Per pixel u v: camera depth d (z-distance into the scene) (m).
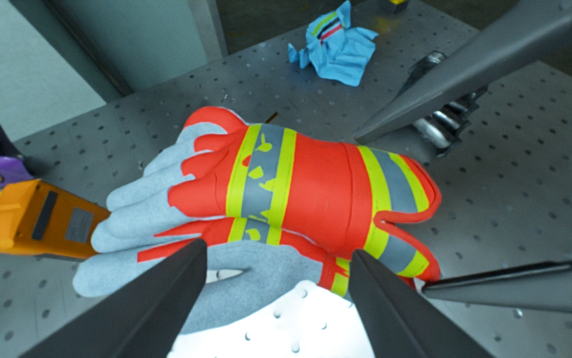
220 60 0.647
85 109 0.836
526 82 0.578
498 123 0.513
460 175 0.450
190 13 0.647
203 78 0.610
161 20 0.719
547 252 0.376
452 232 0.395
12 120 0.735
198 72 0.623
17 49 0.627
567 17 0.111
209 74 0.618
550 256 0.373
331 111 0.542
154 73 0.998
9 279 0.372
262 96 0.571
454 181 0.444
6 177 0.422
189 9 0.638
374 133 0.164
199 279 0.081
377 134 0.167
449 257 0.375
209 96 0.575
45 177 0.467
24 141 0.515
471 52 0.132
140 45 0.876
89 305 0.351
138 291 0.055
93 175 0.467
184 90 0.588
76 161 0.485
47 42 0.651
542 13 0.117
